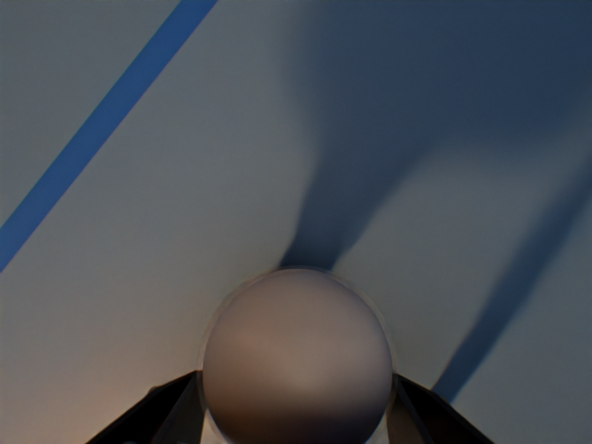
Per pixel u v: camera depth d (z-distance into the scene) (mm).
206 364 113
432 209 210
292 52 201
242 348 103
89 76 198
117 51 197
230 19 198
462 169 209
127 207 204
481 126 208
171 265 207
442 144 208
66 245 204
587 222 214
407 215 210
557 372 221
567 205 213
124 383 212
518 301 216
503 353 219
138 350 210
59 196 202
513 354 219
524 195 212
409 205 210
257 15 198
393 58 203
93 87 198
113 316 208
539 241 214
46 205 202
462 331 217
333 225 209
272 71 201
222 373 105
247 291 120
